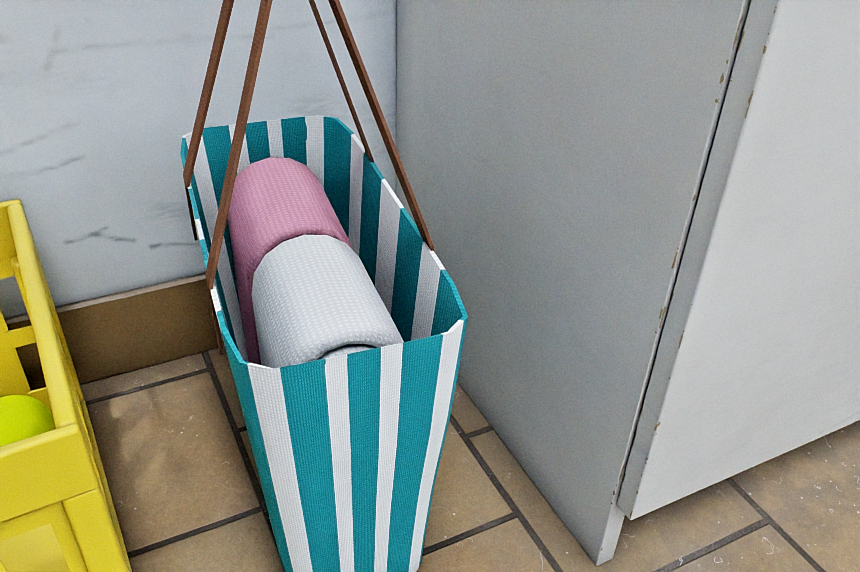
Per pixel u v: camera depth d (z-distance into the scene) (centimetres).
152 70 67.3
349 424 46.7
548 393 64.8
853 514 69.7
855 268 52.8
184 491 69.6
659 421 52.2
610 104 48.5
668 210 46.0
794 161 43.1
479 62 62.1
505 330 69.2
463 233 72.4
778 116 40.4
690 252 45.4
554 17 51.6
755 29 37.5
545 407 65.9
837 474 73.5
